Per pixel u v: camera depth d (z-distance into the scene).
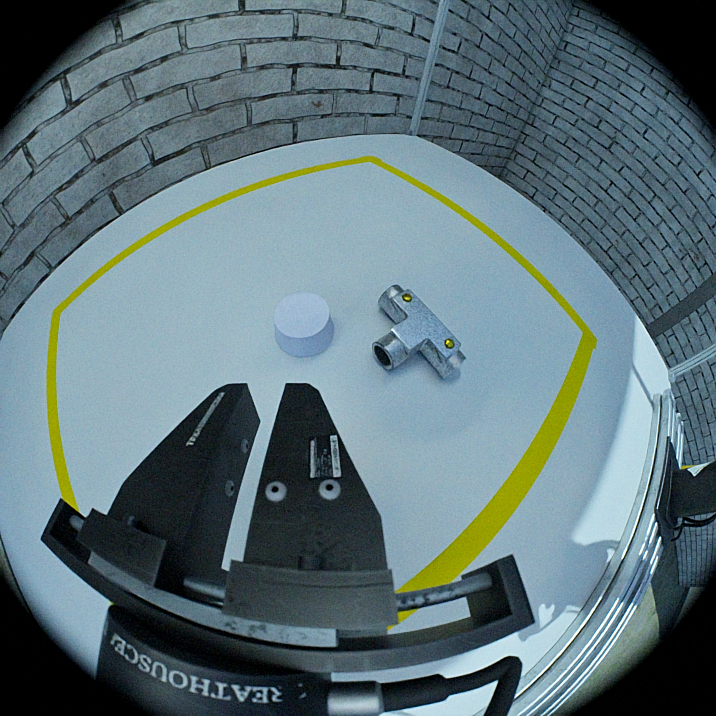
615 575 0.079
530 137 1.026
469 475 0.153
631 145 0.435
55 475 0.089
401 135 0.513
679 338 0.687
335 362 0.182
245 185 0.296
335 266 0.227
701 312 0.451
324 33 0.260
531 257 0.291
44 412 0.110
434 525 0.135
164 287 0.198
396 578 0.115
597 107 0.448
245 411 0.092
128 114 0.193
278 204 0.272
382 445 0.159
